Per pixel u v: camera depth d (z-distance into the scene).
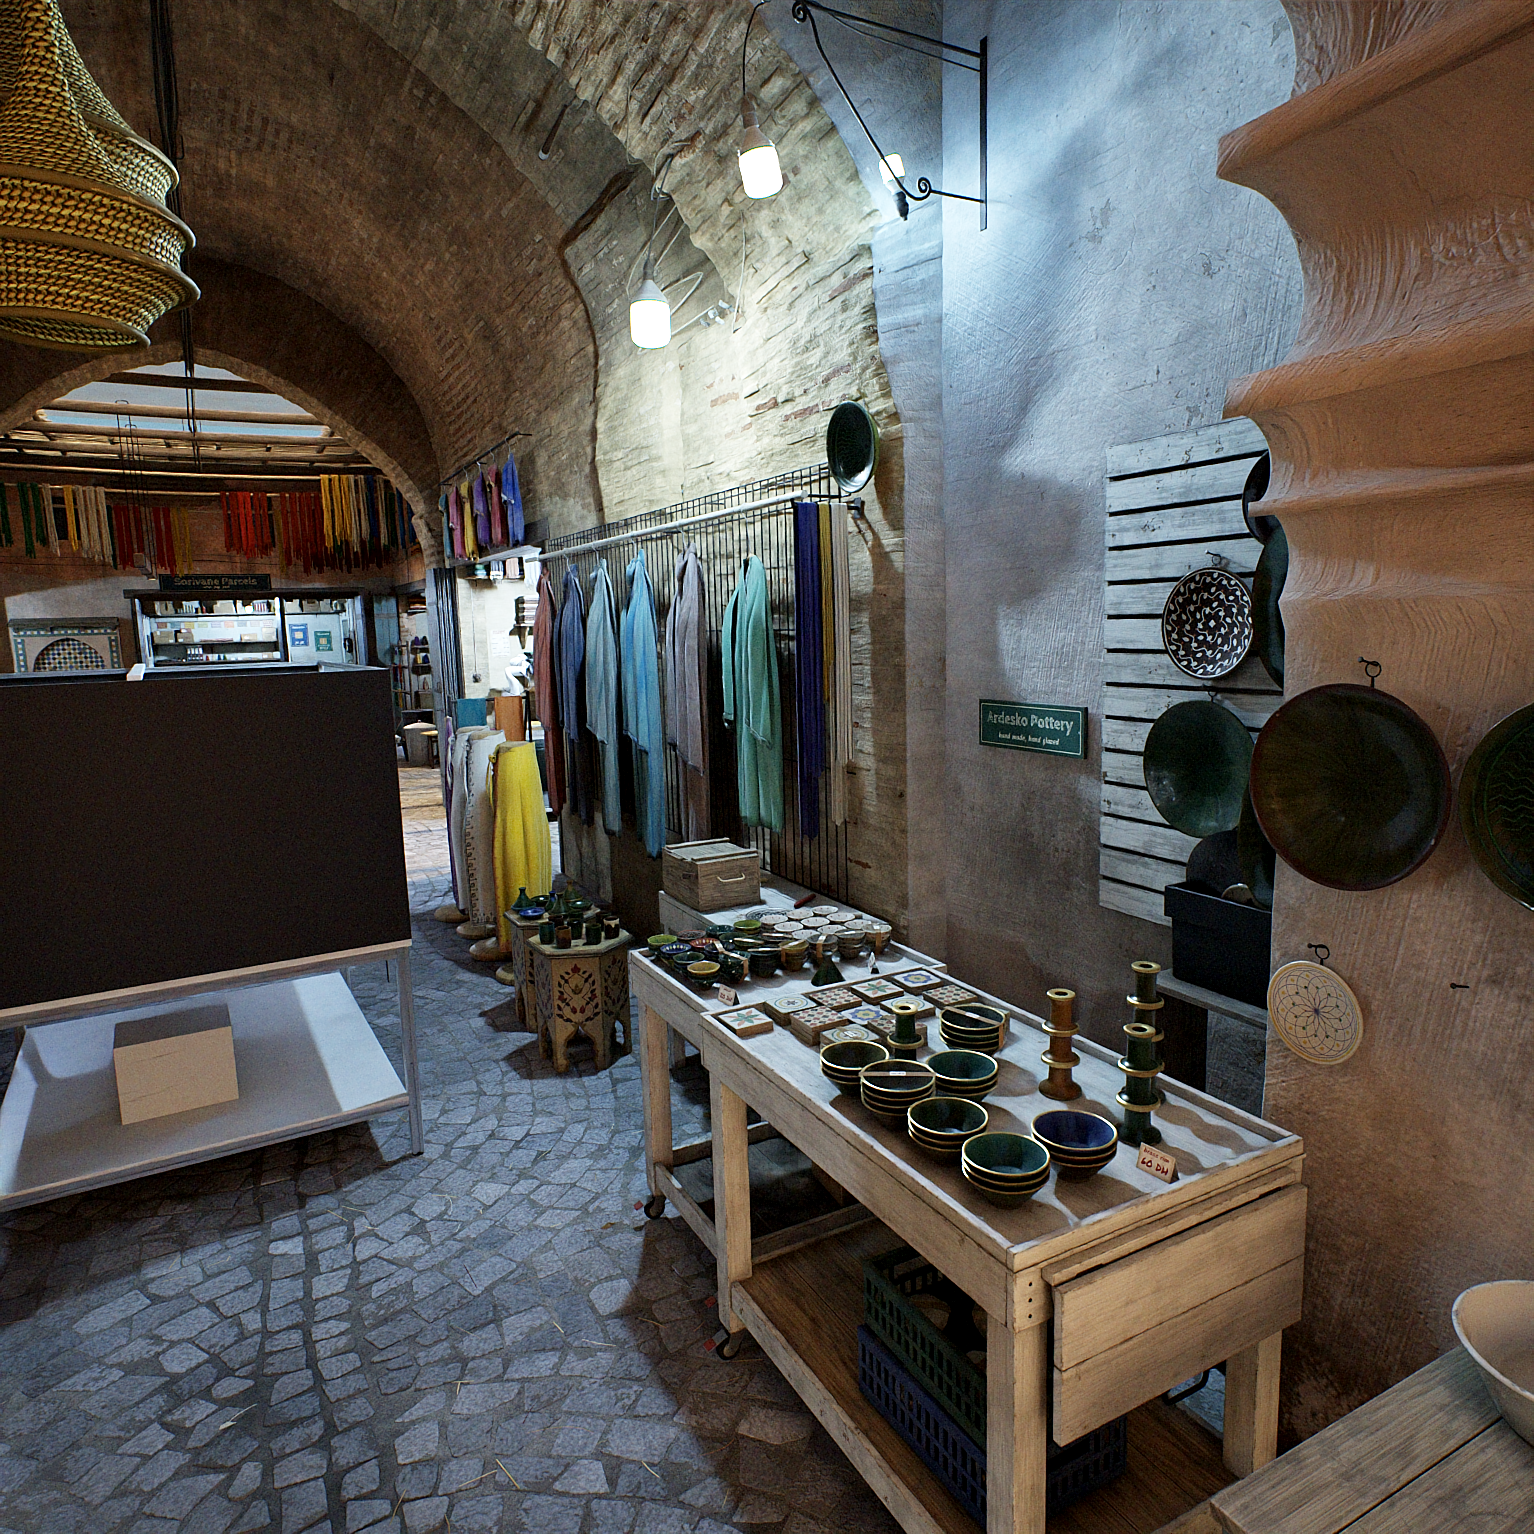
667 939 3.012
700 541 4.706
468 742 5.554
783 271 3.676
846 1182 1.866
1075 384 2.878
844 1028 2.229
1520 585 1.438
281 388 9.589
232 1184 3.359
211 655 17.730
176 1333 2.646
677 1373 2.453
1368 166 1.512
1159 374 2.628
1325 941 1.764
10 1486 2.181
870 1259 2.042
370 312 8.909
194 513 15.498
